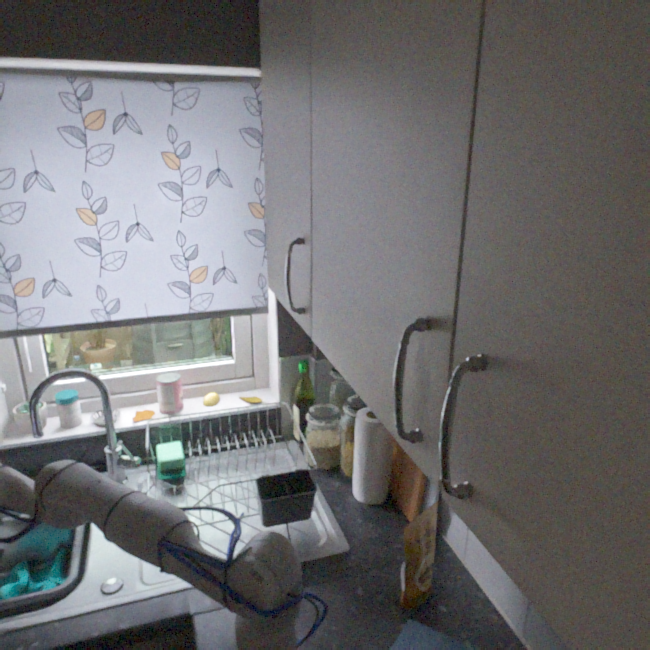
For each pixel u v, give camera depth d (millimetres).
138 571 1175
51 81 1233
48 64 1284
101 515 865
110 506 869
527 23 403
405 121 601
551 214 399
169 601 1096
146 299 1461
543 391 427
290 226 1129
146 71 1302
